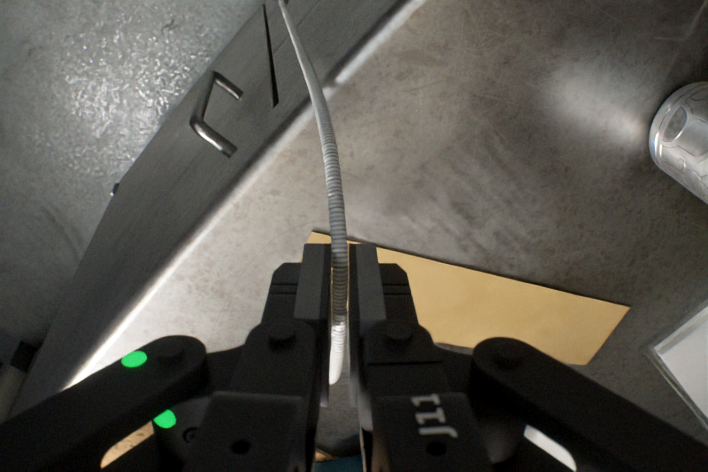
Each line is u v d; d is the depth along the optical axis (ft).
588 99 0.699
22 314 4.230
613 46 0.661
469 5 0.610
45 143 3.504
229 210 0.711
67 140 3.521
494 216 0.780
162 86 3.438
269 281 0.782
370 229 0.760
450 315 0.867
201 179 1.263
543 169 0.749
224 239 0.733
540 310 0.895
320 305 0.329
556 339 0.944
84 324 1.424
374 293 0.343
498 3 0.613
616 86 0.694
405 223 0.763
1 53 3.136
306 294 0.341
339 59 0.646
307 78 0.548
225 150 1.114
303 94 0.675
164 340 0.277
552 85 0.681
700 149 0.624
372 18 0.643
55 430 0.217
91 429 0.219
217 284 0.772
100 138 3.555
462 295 0.847
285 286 0.377
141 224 1.587
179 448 0.275
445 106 0.676
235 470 0.183
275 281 0.384
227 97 1.705
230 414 0.210
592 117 0.715
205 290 0.774
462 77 0.658
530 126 0.709
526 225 0.798
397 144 0.695
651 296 0.936
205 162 1.347
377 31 0.619
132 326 0.790
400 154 0.704
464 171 0.732
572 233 0.821
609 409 0.231
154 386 0.249
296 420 0.210
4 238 3.833
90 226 3.899
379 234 0.767
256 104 1.276
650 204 0.816
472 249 0.807
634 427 0.219
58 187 3.692
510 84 0.672
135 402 0.237
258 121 1.151
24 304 4.180
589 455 0.216
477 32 0.629
